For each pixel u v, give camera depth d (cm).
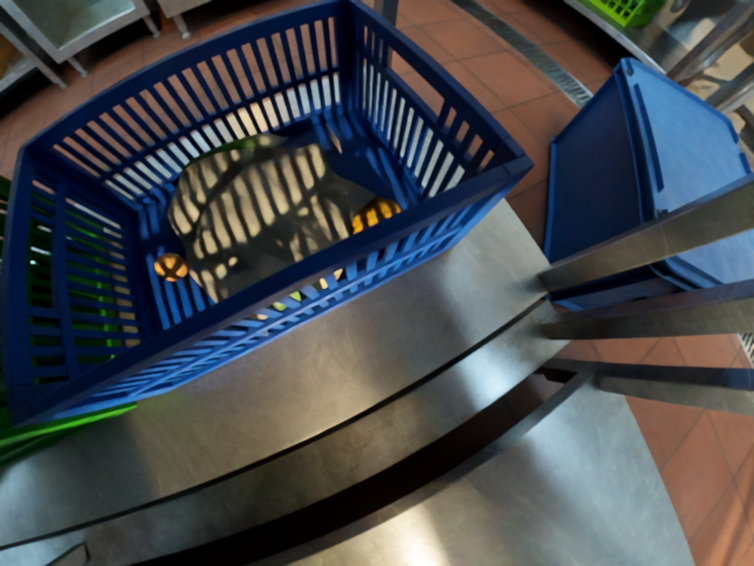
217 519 33.8
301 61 33.9
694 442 44.1
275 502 35.2
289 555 28.0
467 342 35.9
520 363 42.1
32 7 57.9
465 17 96.3
